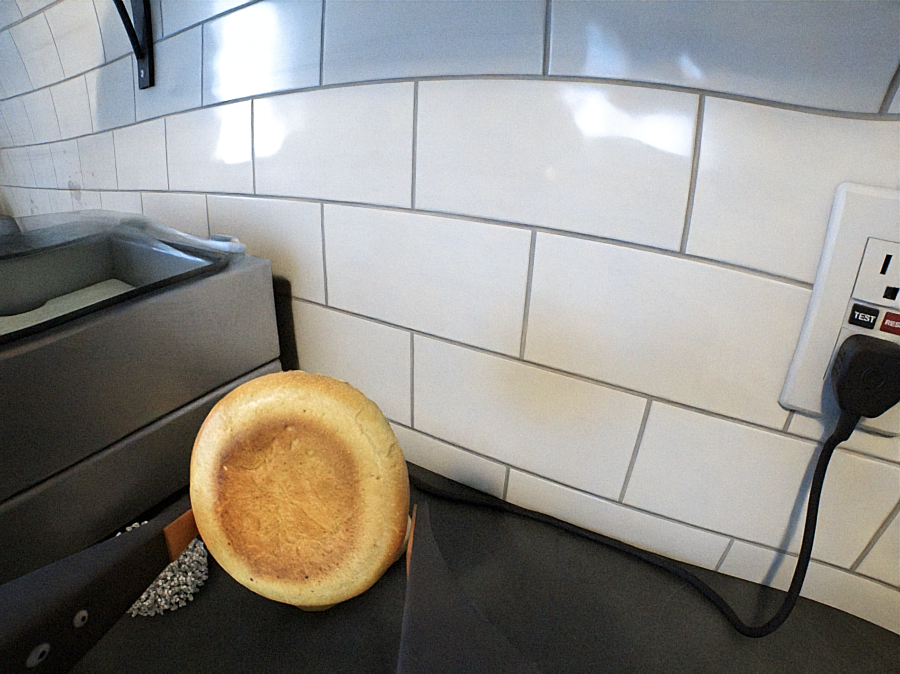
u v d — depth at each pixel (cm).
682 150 19.3
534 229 24.5
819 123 15.6
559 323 25.6
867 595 20.6
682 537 26.0
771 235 18.5
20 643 6.7
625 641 21.6
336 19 25.6
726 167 18.5
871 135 14.7
